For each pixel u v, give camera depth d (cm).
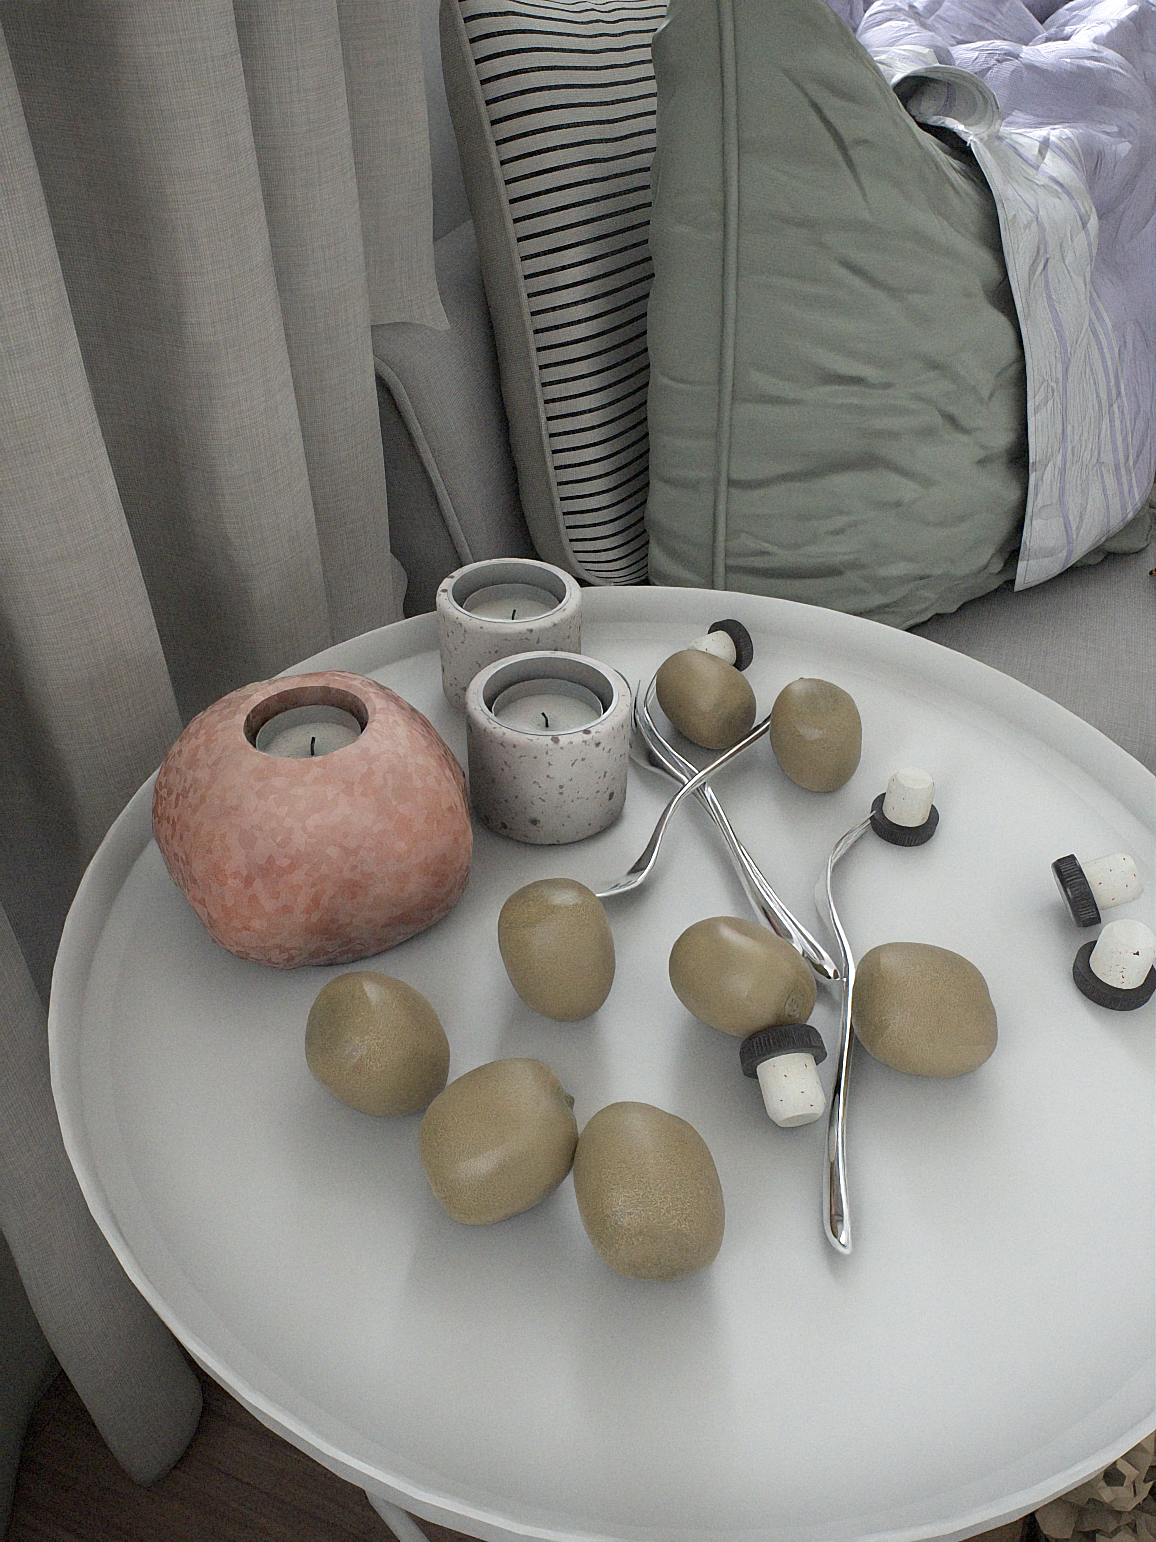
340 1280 32.9
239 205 45.9
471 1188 31.8
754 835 48.6
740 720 50.9
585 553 79.5
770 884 46.2
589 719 48.0
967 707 55.9
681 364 69.1
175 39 41.0
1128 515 79.4
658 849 45.8
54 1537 70.7
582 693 48.7
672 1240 30.3
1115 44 83.2
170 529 54.3
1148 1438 58.9
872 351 65.1
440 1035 36.4
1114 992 40.7
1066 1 93.7
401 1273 33.1
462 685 53.2
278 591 56.1
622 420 76.6
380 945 41.6
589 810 46.5
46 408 39.5
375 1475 26.6
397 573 82.4
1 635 44.9
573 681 49.1
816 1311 32.4
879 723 55.2
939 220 63.3
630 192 75.3
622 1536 27.8
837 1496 28.7
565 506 78.4
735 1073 38.8
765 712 55.8
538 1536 25.7
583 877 46.3
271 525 53.9
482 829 48.6
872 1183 35.6
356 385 62.3
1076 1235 34.4
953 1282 33.1
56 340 38.9
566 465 77.0
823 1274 33.3
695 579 75.1
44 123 43.9
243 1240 33.8
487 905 45.0
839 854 47.2
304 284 56.8
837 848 45.3
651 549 76.6
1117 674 73.6
